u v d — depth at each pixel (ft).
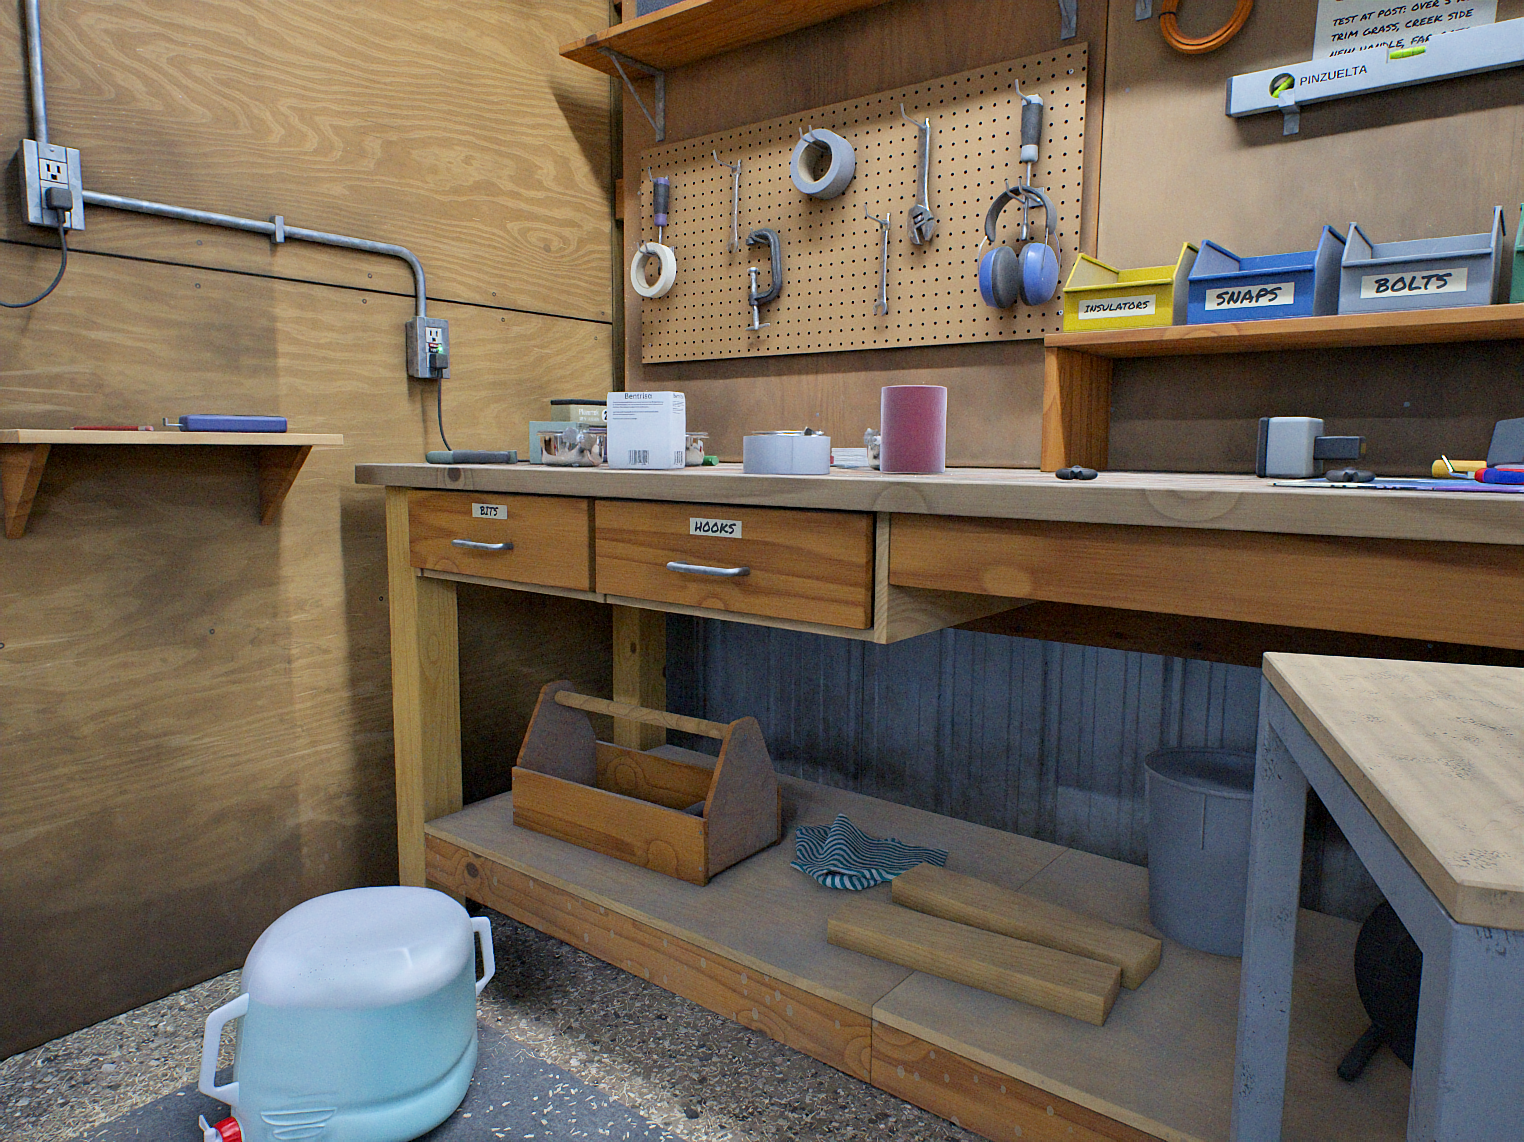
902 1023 4.080
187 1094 4.778
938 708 7.004
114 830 5.328
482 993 5.699
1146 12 5.133
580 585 4.961
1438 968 1.173
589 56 6.914
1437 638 2.831
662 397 4.761
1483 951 1.123
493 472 5.205
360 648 6.352
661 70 7.162
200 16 5.336
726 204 6.854
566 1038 5.271
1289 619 3.061
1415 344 4.562
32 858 5.045
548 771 6.270
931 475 4.253
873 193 6.142
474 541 5.465
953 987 4.309
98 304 5.077
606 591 4.848
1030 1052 3.849
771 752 8.016
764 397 6.891
